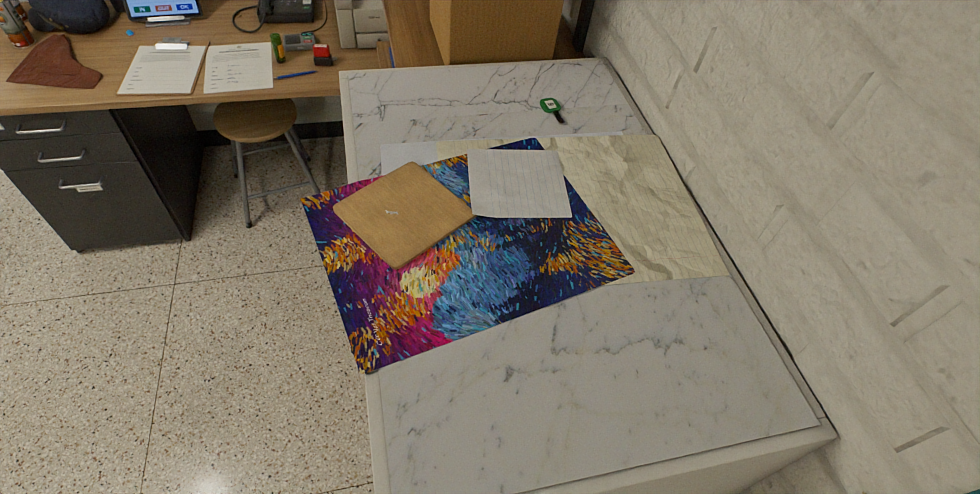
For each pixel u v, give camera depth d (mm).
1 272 2103
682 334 487
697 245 556
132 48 1848
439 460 400
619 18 730
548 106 675
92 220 2048
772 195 492
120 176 1920
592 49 830
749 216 523
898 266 377
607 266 527
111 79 1736
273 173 2563
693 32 572
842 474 449
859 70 389
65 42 1808
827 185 433
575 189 590
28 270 2119
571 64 747
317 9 2111
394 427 412
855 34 393
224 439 1787
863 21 383
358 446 1811
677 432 430
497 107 672
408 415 419
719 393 454
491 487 391
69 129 1735
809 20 428
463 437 412
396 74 696
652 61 660
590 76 733
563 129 656
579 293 504
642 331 486
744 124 517
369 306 476
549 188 586
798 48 439
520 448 411
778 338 497
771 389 461
